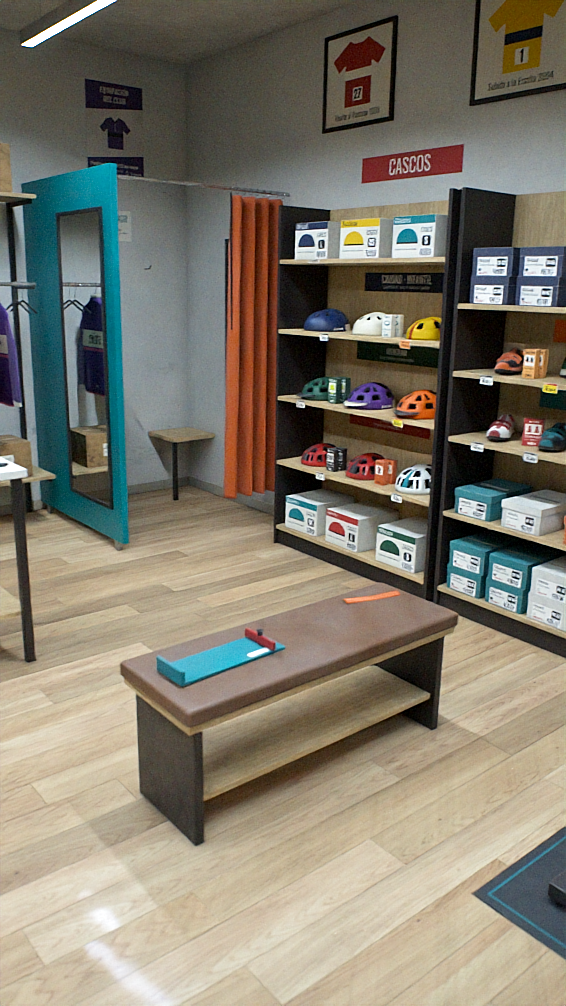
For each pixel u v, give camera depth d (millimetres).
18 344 5125
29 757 2626
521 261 3270
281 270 4444
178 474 6173
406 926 1953
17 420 5267
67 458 5027
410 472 4031
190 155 5563
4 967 1805
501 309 3362
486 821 2351
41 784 2485
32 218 4882
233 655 2363
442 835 2287
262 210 4690
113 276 4203
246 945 1887
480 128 3727
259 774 2350
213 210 5456
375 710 2694
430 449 4271
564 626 3390
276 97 4784
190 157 5567
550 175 3492
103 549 4701
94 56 5046
